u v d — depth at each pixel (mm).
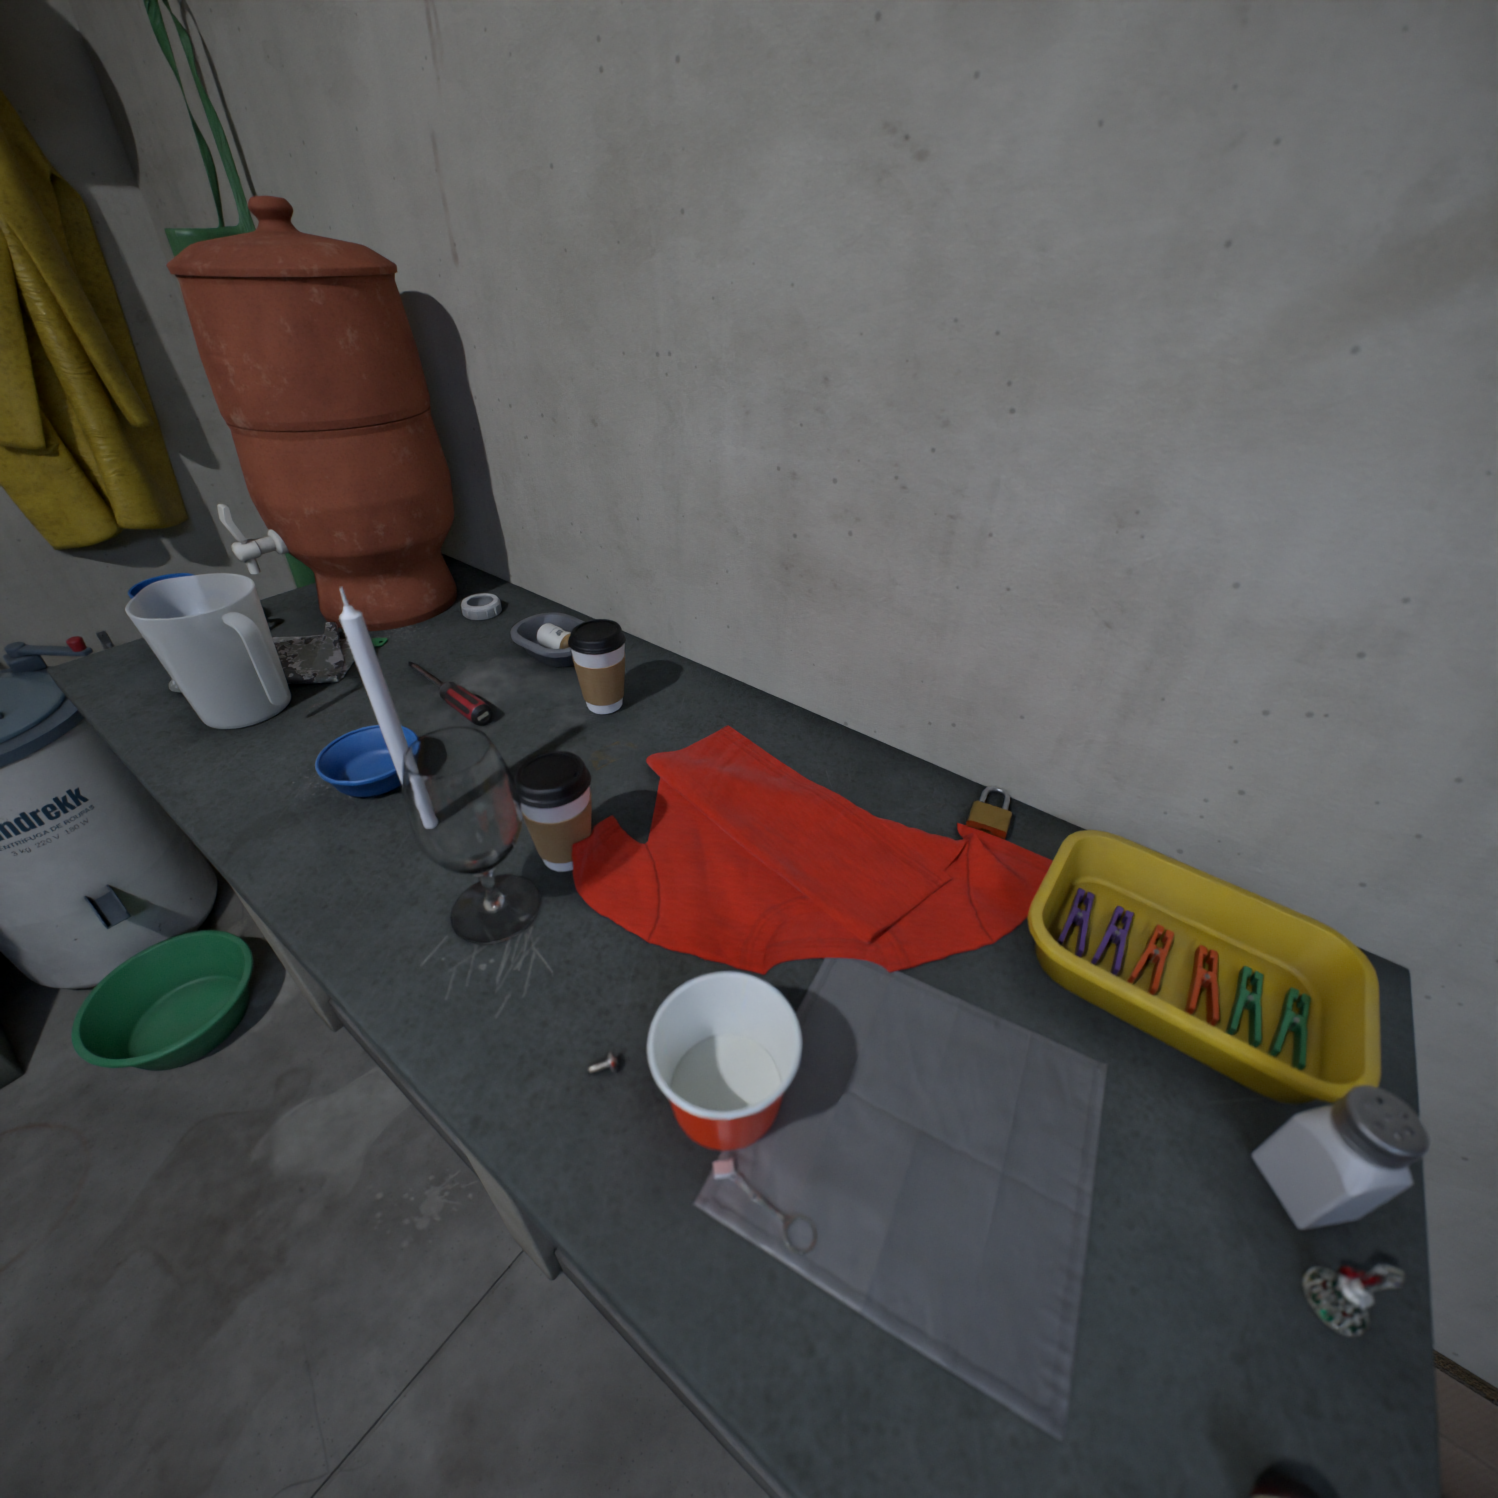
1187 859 646
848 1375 351
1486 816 489
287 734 777
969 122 480
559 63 645
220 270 695
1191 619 547
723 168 600
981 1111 462
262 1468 871
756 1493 873
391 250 922
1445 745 484
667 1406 938
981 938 577
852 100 516
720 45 553
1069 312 499
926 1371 353
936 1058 491
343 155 890
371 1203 1124
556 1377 958
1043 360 524
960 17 455
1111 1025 518
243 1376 943
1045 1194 422
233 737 769
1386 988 551
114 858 1302
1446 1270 682
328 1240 1079
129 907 1351
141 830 1350
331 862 623
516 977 534
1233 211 421
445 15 695
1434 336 395
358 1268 1051
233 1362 954
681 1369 352
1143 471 519
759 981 458
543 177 718
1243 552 504
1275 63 381
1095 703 628
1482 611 439
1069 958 507
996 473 585
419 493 902
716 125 586
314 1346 973
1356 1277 365
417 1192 1140
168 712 804
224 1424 902
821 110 532
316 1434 899
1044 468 560
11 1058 1254
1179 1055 500
